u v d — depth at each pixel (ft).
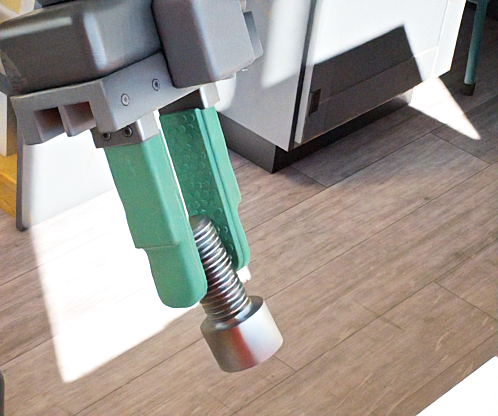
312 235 8.284
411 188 8.840
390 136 9.350
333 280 7.935
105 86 1.629
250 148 8.839
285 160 8.834
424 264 8.167
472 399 3.266
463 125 9.583
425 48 9.077
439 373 7.362
